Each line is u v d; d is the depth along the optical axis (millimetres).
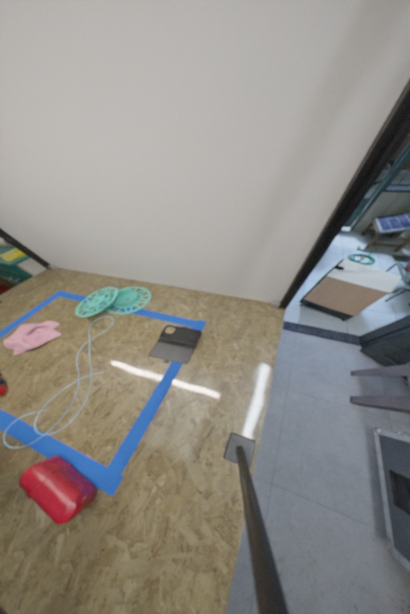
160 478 362
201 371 511
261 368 507
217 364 523
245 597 674
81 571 291
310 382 1195
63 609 269
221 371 508
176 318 655
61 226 606
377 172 246
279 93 223
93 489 348
